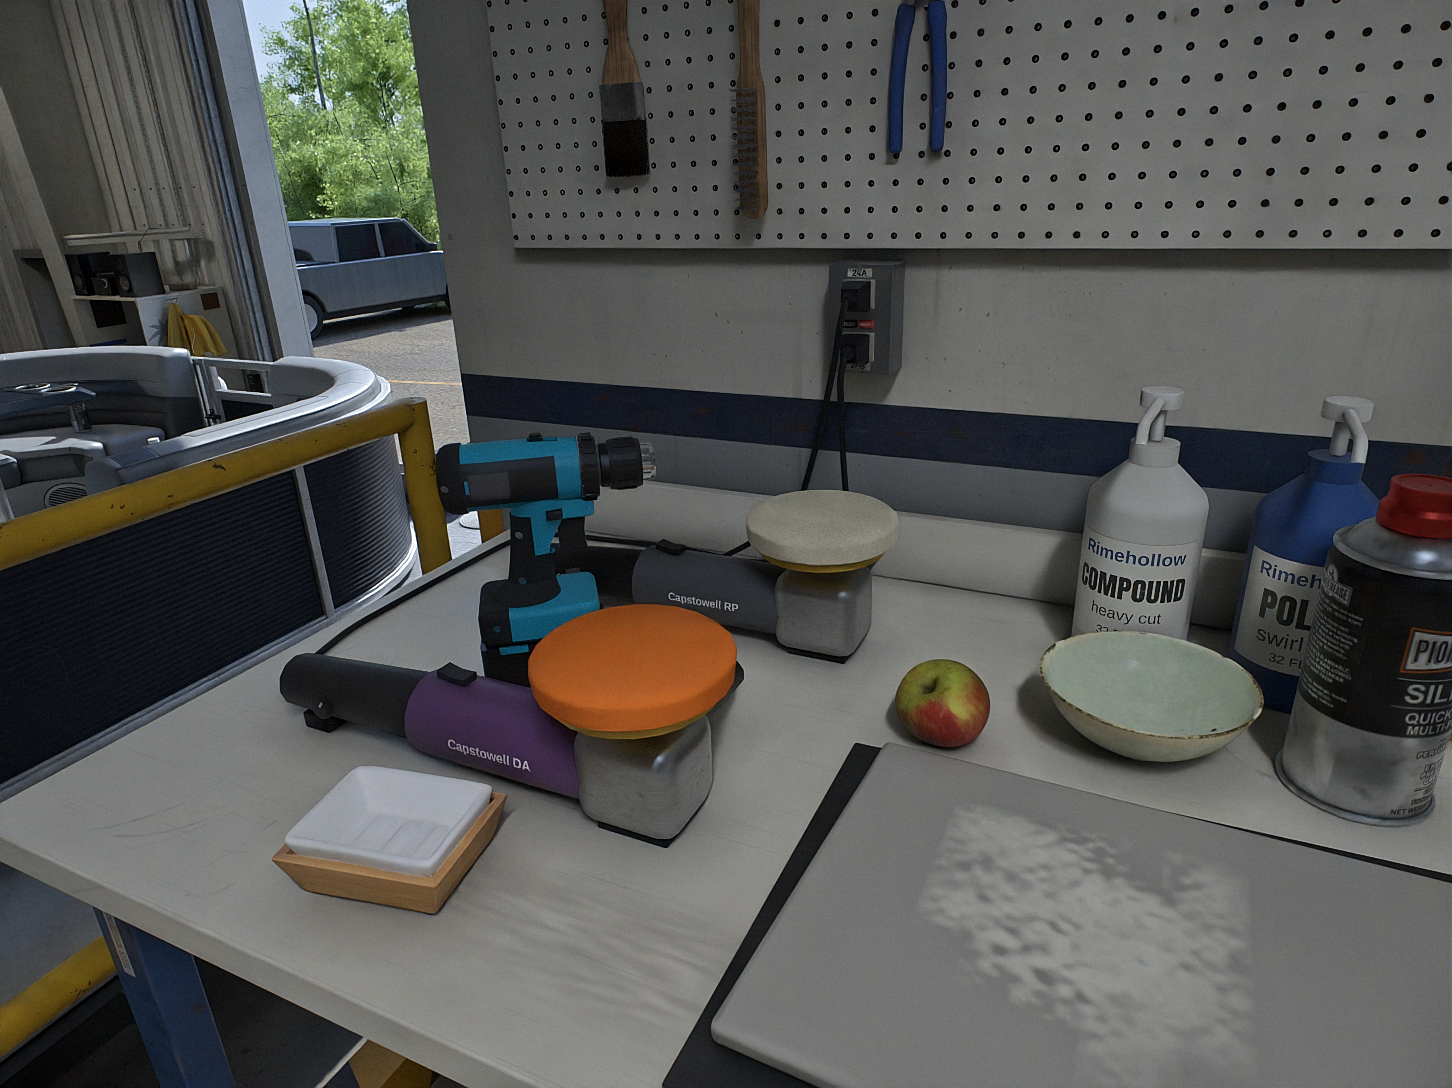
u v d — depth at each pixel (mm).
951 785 688
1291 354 850
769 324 1064
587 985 554
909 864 612
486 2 1053
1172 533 785
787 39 925
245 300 5973
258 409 4056
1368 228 776
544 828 689
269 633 2795
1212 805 686
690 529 1181
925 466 1043
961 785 687
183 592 2528
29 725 2218
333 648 969
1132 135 826
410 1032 533
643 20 982
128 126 6074
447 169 1181
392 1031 542
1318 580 742
